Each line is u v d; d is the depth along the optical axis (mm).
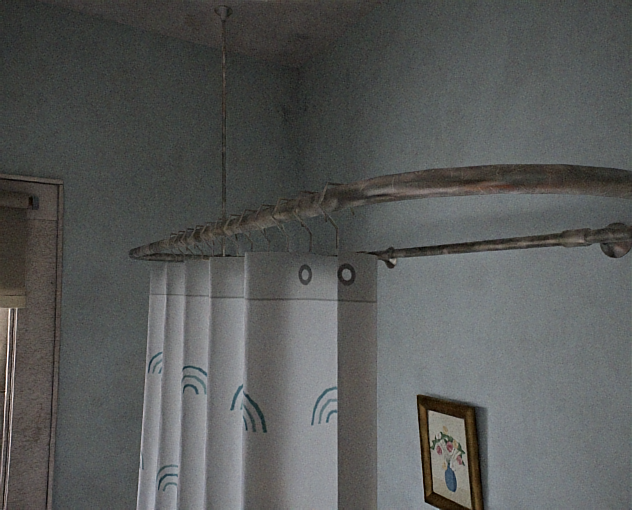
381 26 1719
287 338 566
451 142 1431
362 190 499
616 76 1061
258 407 559
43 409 1698
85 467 1767
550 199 1170
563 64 1157
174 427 840
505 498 1260
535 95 1212
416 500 1524
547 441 1167
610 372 1054
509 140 1268
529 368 1206
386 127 1680
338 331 541
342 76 1914
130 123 1873
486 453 1308
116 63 1860
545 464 1171
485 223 1322
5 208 1656
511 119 1265
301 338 578
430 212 1494
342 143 1903
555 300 1154
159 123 1921
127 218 1854
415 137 1558
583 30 1123
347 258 549
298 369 574
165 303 860
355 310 549
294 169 2181
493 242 1144
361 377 549
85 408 1771
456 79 1423
